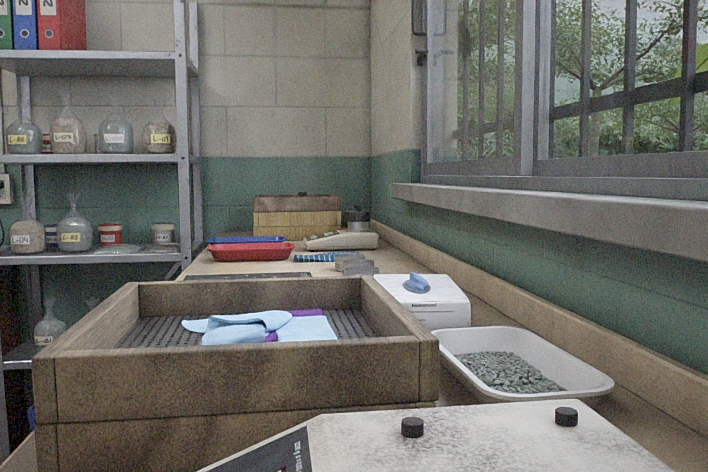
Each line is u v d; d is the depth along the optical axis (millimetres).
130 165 2324
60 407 418
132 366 423
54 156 1931
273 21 2343
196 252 2171
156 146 2014
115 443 428
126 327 632
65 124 1970
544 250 868
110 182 2320
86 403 421
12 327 2250
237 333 565
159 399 428
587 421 368
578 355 711
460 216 1265
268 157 2392
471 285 1105
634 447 331
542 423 366
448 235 1356
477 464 315
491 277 1009
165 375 427
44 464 423
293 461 336
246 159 2381
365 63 2406
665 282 594
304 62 2374
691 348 556
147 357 424
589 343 685
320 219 2036
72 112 2276
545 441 341
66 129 1971
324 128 2410
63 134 1966
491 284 1001
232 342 558
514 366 668
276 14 2341
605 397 595
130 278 2366
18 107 2205
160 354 425
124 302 626
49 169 2285
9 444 2194
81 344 478
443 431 356
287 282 720
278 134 2388
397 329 533
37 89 2251
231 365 434
